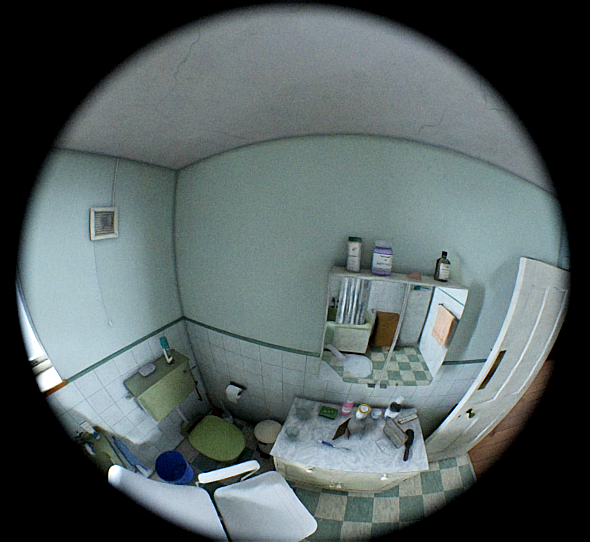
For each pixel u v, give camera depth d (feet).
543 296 0.908
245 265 3.068
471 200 1.644
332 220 2.470
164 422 2.810
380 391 2.838
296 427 2.583
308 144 2.269
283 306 3.021
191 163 2.927
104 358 1.772
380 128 1.687
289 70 0.864
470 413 1.566
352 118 1.602
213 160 2.803
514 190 1.184
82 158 0.996
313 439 2.295
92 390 1.330
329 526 1.147
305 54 0.658
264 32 0.417
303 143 2.285
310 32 0.423
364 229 2.359
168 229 3.334
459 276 1.988
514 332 1.208
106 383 1.672
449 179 1.711
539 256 1.142
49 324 0.837
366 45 0.466
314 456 1.926
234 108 1.422
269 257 2.896
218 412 4.558
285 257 2.813
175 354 3.411
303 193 2.497
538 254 1.150
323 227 2.533
